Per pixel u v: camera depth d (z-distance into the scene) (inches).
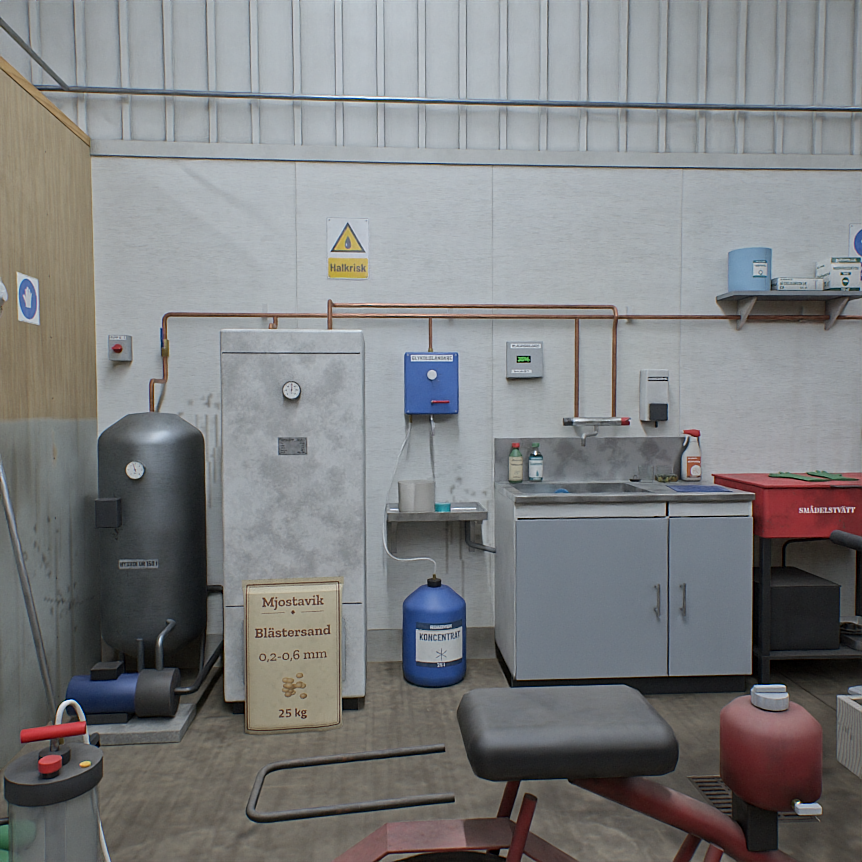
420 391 144.75
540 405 151.76
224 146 144.79
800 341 155.18
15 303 113.32
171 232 145.16
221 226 145.79
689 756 111.33
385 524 150.41
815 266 154.77
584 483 148.15
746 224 153.37
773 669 147.21
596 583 130.11
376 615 151.00
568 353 151.75
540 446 151.37
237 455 123.68
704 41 151.26
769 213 153.63
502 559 141.84
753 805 47.98
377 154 146.96
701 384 154.02
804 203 154.08
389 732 119.29
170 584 129.93
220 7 144.89
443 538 151.38
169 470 129.21
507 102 146.82
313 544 125.17
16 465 113.21
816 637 137.20
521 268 150.37
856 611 154.84
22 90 116.61
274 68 146.05
